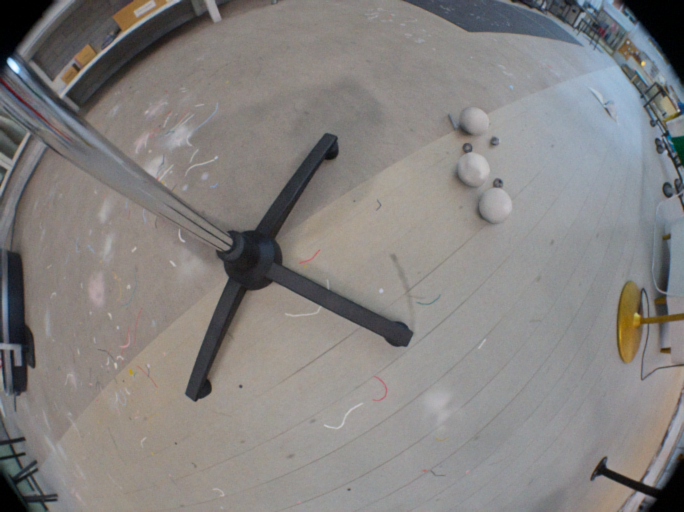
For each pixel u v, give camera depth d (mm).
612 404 323
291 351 399
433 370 386
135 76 614
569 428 333
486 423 360
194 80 546
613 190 449
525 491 307
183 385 388
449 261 419
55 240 469
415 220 434
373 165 456
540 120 491
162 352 400
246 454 363
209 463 356
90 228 463
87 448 336
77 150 64
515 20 706
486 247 422
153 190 136
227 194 455
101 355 398
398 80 507
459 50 552
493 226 429
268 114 492
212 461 357
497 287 408
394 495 339
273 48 557
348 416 376
